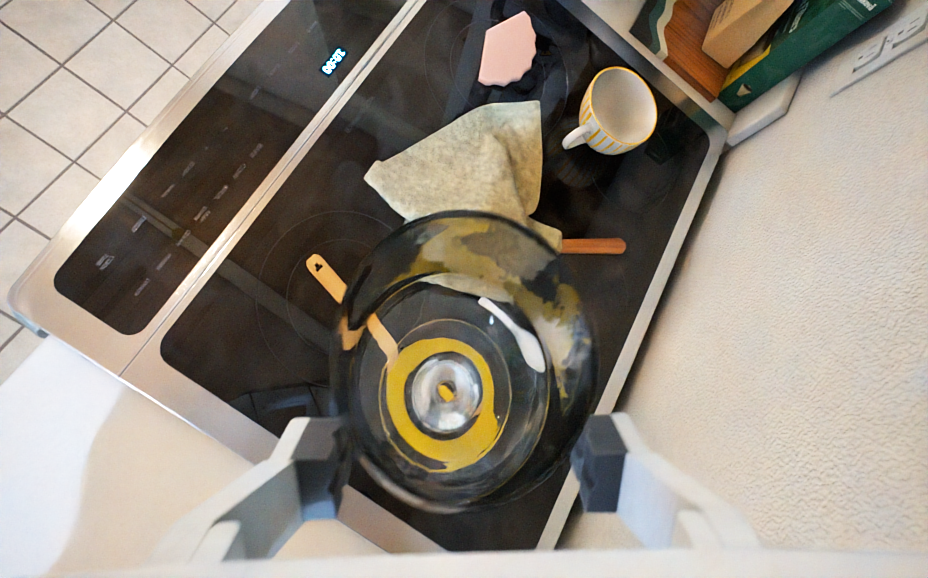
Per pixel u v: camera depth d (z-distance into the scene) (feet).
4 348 3.774
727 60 2.377
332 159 1.745
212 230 1.586
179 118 1.659
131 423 1.451
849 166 1.551
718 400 1.484
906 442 0.961
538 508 1.735
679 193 2.197
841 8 1.837
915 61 1.571
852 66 1.835
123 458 1.430
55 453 1.389
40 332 1.440
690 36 2.391
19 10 4.238
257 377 1.540
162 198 1.580
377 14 1.918
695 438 1.483
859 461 1.016
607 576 0.213
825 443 1.100
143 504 1.424
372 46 1.880
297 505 0.333
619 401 2.026
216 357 1.516
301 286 1.632
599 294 1.973
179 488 1.456
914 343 1.054
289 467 0.320
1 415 1.372
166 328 1.491
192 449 1.484
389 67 1.880
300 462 0.325
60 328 1.436
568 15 2.195
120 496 1.412
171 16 4.597
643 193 2.136
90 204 1.534
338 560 0.222
